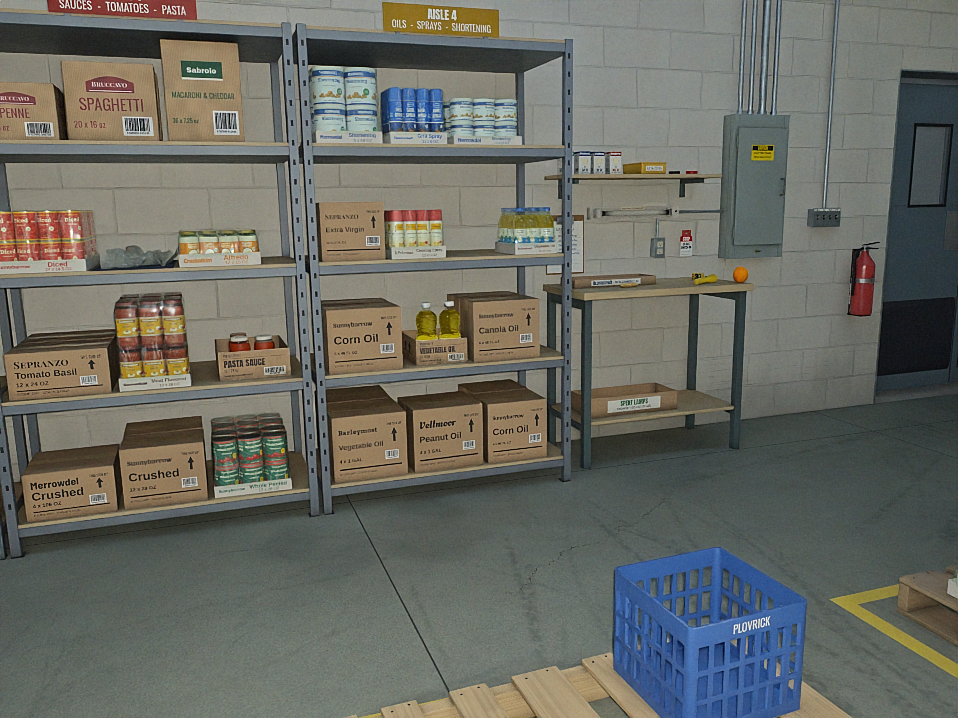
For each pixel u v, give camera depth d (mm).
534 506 3535
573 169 4084
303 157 3196
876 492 3635
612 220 4369
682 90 4371
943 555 2981
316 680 2255
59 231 3000
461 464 3683
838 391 5112
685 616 2138
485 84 4003
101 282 3023
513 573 2893
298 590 2791
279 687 2225
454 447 3656
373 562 3002
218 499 3321
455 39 3303
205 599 2737
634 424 4646
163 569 2972
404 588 2792
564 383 3749
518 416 3736
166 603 2714
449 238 4081
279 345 3714
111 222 3553
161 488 3257
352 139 3265
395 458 3570
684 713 1779
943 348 5438
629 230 4414
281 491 3403
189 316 3731
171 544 3195
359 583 2835
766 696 1850
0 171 3327
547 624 2536
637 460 4146
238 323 3810
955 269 5368
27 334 3520
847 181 4846
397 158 3477
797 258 4823
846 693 2155
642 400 4153
